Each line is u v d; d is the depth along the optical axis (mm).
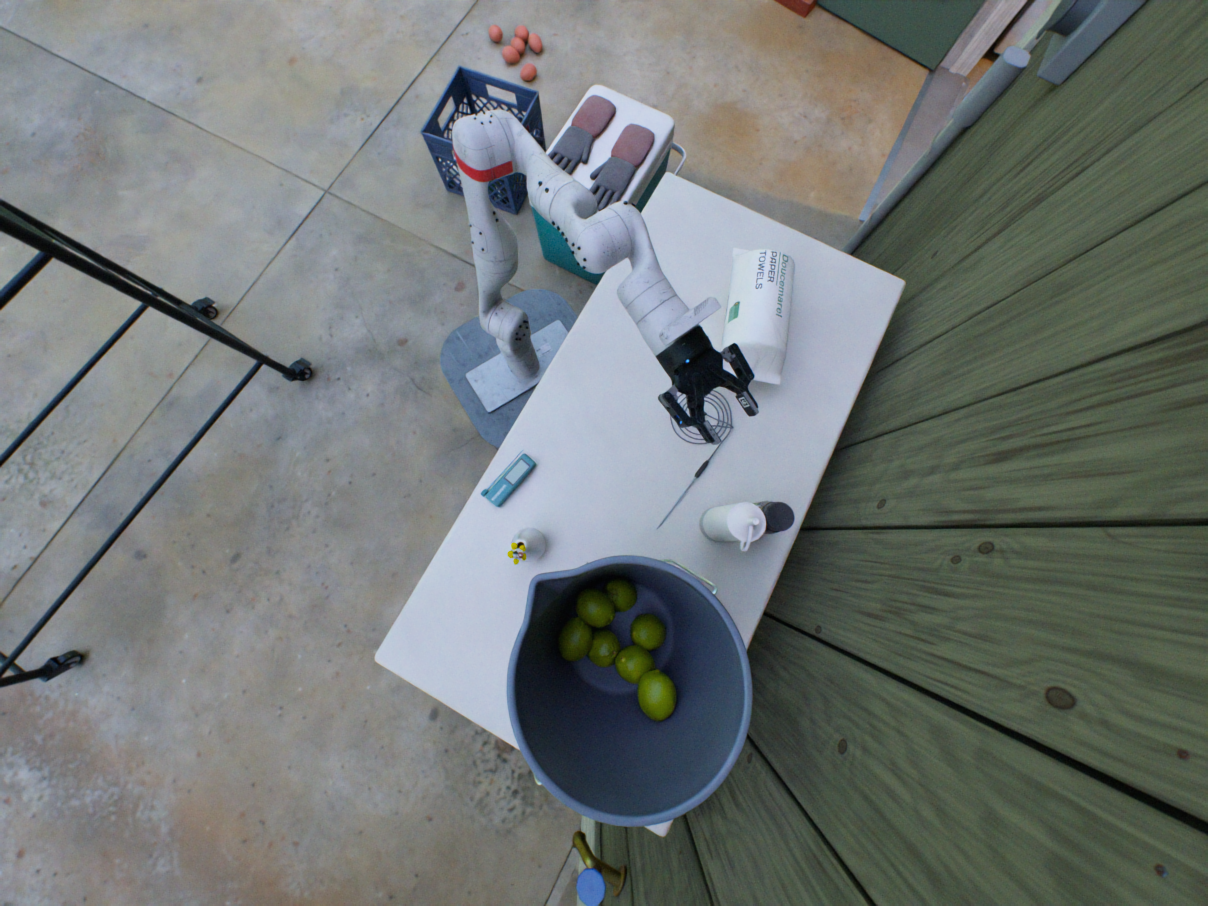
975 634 451
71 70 1971
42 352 1690
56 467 1599
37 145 1886
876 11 1975
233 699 1446
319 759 1413
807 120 1960
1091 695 336
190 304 1740
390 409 1659
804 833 532
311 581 1526
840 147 1932
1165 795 275
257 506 1578
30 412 1640
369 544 1555
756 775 678
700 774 541
